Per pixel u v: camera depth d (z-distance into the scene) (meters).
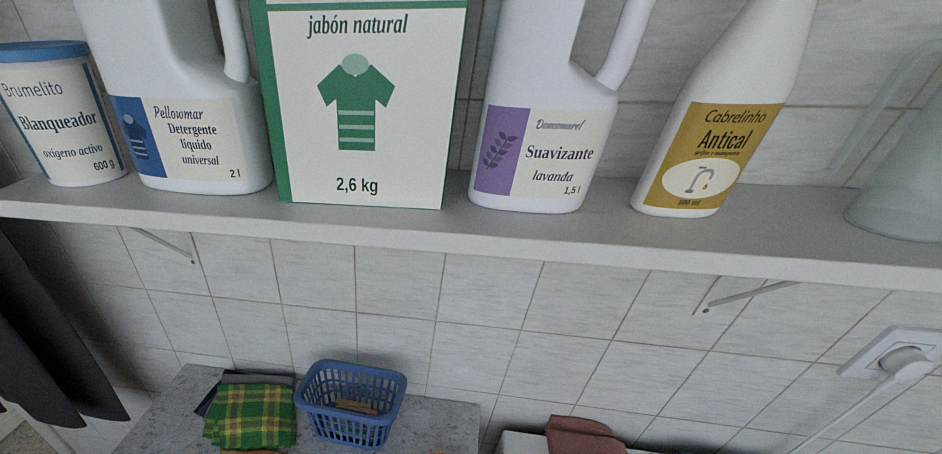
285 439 0.751
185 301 0.794
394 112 0.371
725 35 0.320
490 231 0.388
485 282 0.629
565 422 0.796
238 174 0.448
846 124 0.418
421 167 0.400
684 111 0.349
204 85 0.390
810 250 0.350
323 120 0.386
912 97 0.394
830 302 0.543
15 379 0.727
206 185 0.459
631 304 0.605
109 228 0.708
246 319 0.794
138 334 0.895
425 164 0.398
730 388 0.671
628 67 0.338
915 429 0.653
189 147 0.432
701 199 0.384
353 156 0.404
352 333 0.761
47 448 1.921
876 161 0.433
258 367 0.888
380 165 0.406
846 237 0.366
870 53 0.380
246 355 0.869
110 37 0.378
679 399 0.709
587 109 0.345
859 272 0.337
